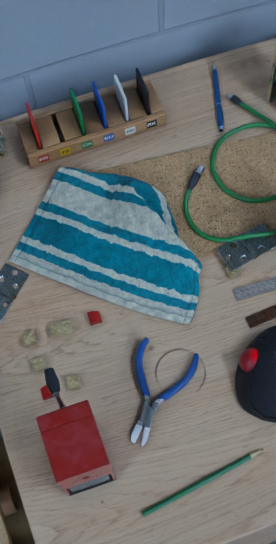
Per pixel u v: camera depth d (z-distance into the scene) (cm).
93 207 108.9
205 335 101.7
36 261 106.5
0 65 112.3
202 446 95.6
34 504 93.2
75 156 114.0
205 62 120.6
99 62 119.6
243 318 102.5
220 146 113.4
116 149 114.2
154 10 113.3
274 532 130.4
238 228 107.7
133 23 114.3
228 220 108.3
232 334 101.6
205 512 92.2
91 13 109.4
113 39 116.0
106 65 120.8
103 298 103.9
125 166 112.5
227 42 125.9
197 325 102.3
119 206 106.8
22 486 94.2
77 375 99.0
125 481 94.1
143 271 104.3
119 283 104.5
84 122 112.8
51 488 94.0
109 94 114.8
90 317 102.2
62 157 113.5
